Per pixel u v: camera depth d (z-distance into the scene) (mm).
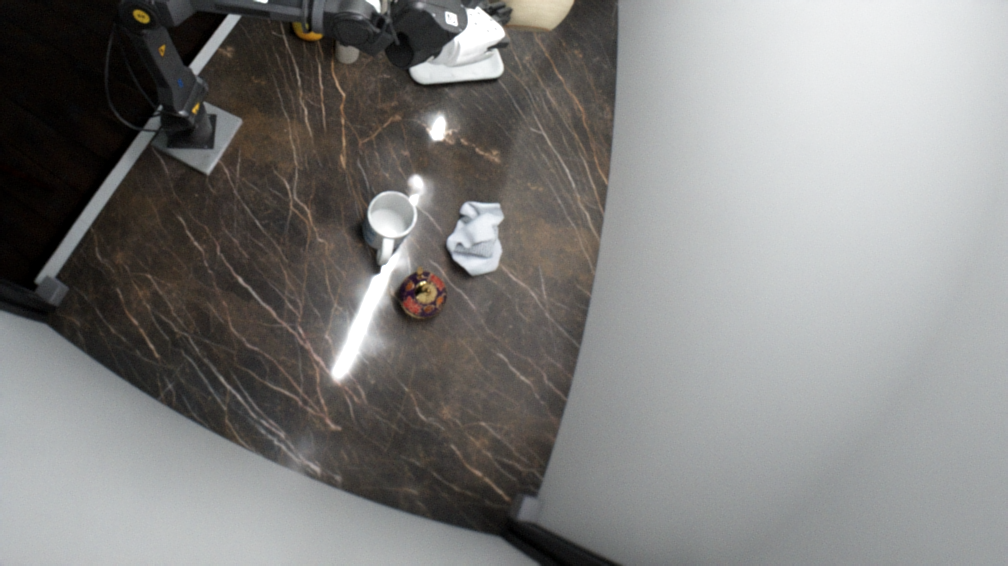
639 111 882
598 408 521
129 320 692
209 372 648
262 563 214
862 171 285
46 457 227
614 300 654
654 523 279
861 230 258
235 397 624
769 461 214
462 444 577
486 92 1047
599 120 1001
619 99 1014
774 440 225
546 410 606
